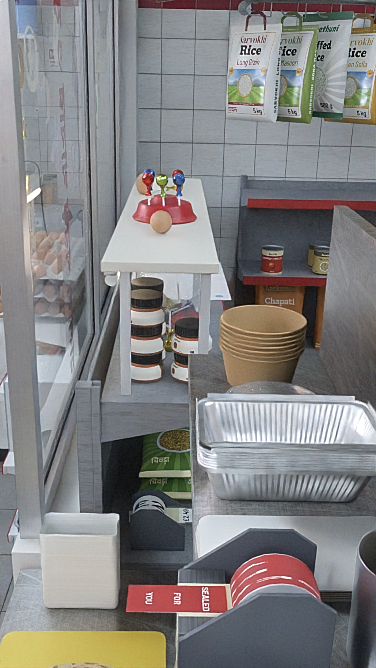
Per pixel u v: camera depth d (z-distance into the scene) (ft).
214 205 10.694
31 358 3.909
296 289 10.479
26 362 3.911
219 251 10.961
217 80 10.031
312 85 8.349
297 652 1.563
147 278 4.426
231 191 10.616
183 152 10.400
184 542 4.439
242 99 8.624
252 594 1.587
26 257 3.729
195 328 4.084
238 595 1.619
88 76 6.505
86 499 4.170
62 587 3.822
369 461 2.260
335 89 8.383
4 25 3.275
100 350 4.483
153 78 10.017
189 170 10.498
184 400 3.983
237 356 3.177
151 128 10.272
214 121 10.239
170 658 3.564
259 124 10.257
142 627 3.761
